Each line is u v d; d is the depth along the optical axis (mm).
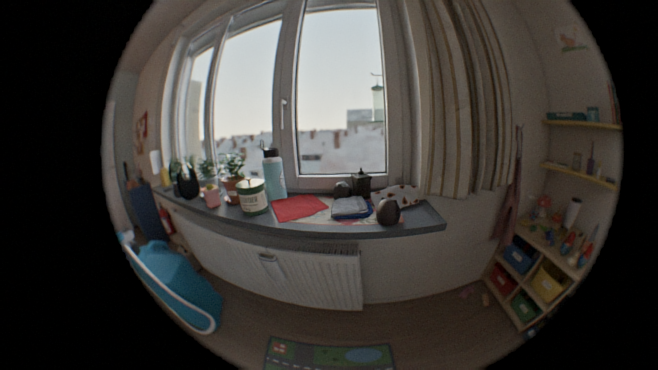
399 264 673
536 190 640
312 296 566
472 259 691
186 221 512
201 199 511
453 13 416
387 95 664
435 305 620
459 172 458
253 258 526
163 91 514
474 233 658
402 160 722
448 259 679
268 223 438
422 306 639
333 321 556
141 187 453
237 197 549
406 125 701
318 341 367
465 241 664
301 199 643
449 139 483
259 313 477
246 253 523
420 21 519
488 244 678
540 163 615
